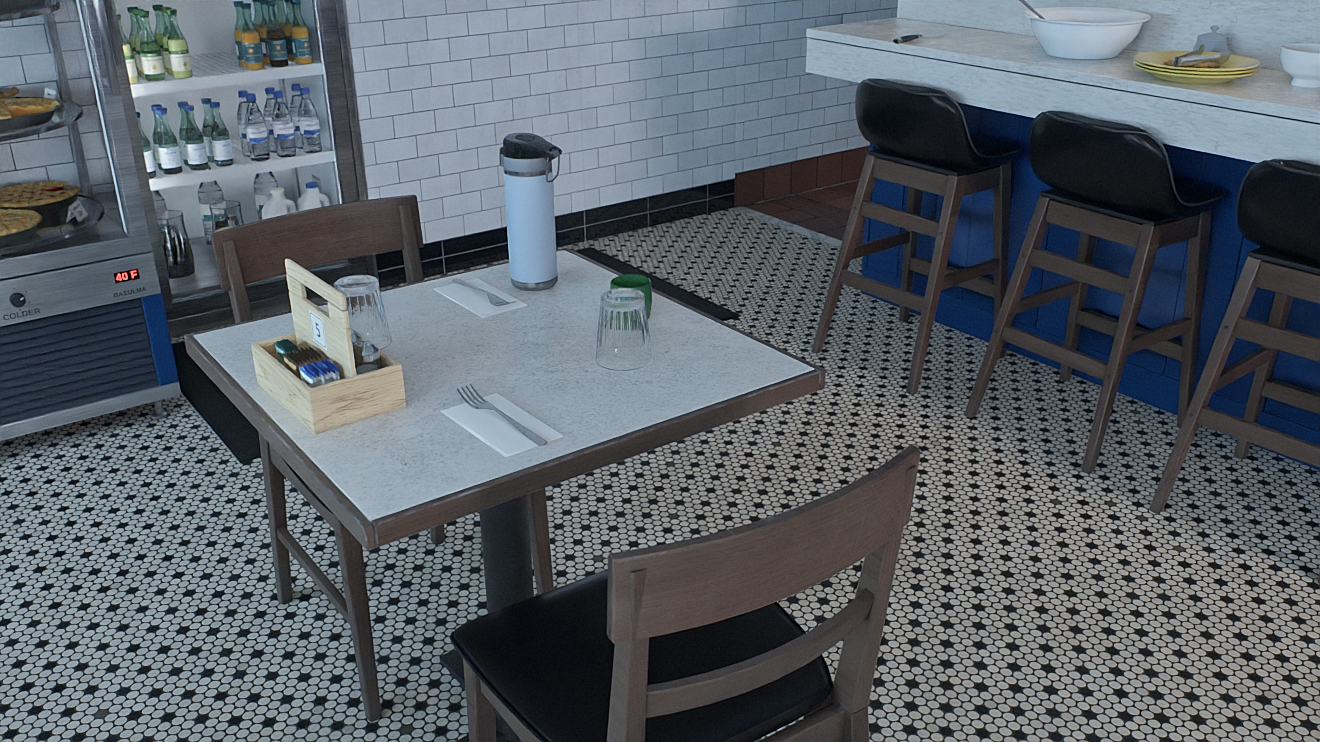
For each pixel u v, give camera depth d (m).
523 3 4.098
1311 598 2.387
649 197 4.712
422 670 2.209
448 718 2.086
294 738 2.044
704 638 1.562
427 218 4.151
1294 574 2.466
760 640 1.558
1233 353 2.976
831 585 2.448
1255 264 2.513
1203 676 2.168
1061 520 2.672
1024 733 2.035
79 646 2.287
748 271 4.255
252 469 2.934
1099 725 2.051
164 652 2.267
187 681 2.187
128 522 2.708
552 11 4.176
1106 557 2.532
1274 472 2.863
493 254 4.363
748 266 4.305
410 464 1.411
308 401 1.469
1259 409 2.858
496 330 1.800
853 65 3.390
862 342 3.638
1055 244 3.334
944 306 3.735
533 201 1.881
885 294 3.360
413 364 1.684
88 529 2.682
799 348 3.600
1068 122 2.757
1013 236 3.448
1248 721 2.057
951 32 3.399
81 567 2.540
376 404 1.527
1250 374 2.953
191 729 2.068
